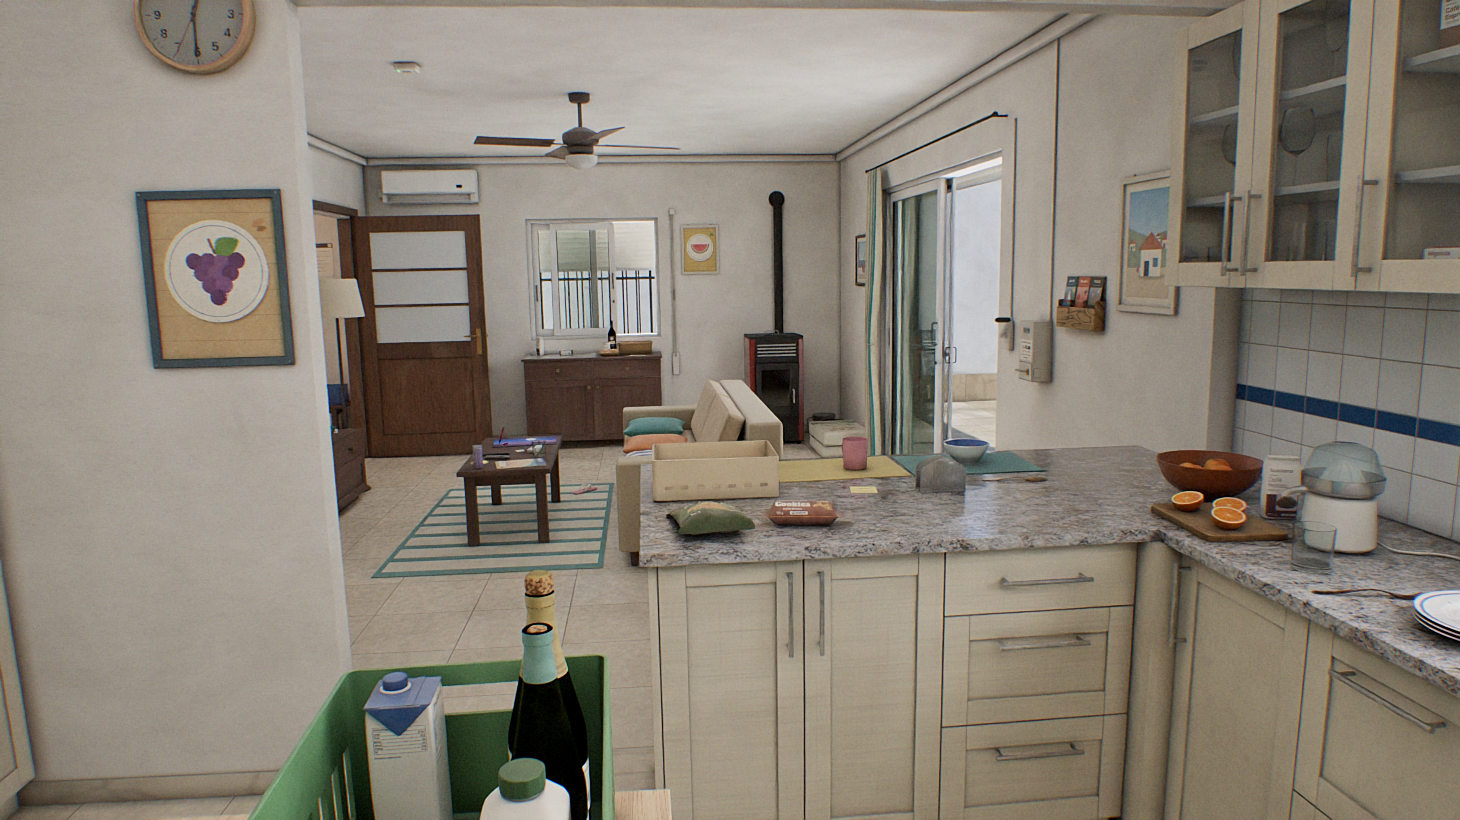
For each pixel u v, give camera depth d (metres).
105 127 2.419
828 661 2.236
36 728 2.642
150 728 2.676
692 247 8.430
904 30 4.061
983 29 4.057
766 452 2.847
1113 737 2.348
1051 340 4.173
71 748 2.662
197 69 2.381
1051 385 4.202
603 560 4.960
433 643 3.877
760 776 2.272
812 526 2.314
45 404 2.510
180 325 2.513
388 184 7.892
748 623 2.208
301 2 2.472
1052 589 2.267
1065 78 3.948
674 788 2.246
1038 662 2.301
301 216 2.510
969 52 4.492
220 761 2.713
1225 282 2.372
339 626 2.711
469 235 7.715
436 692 0.982
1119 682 2.325
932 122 5.768
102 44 2.388
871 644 2.248
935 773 2.311
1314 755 1.758
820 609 2.171
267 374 2.559
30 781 2.664
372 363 7.792
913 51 4.459
